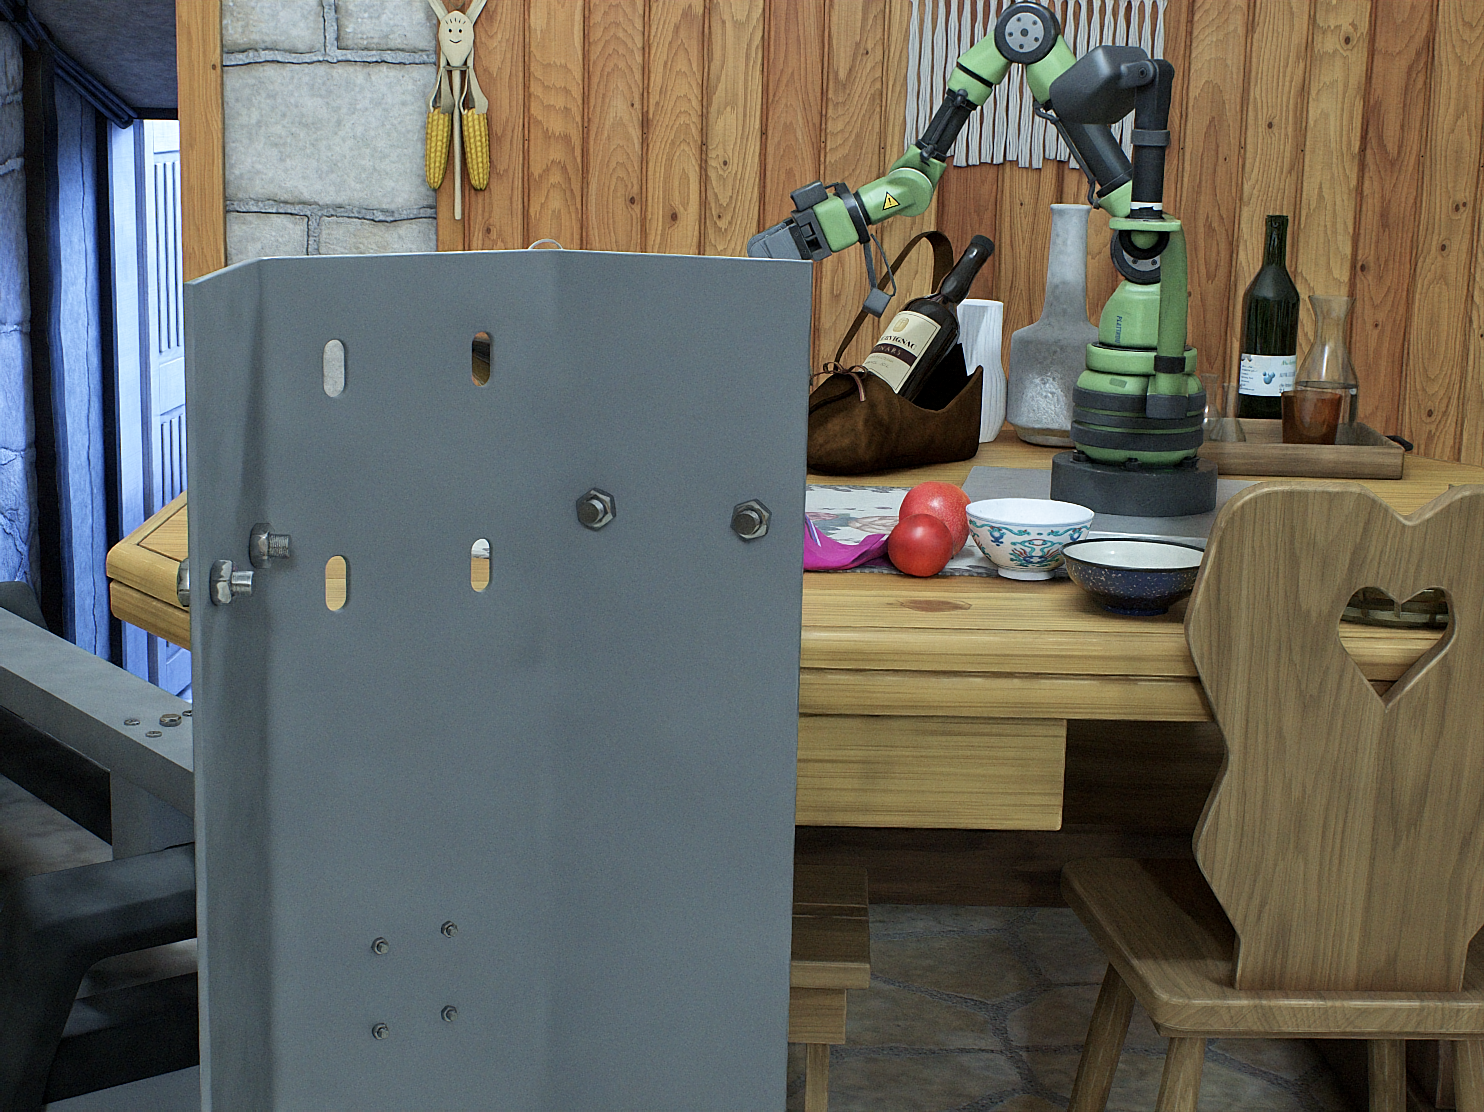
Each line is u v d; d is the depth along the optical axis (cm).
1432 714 195.2
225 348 81.6
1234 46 364.4
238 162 375.1
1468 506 189.1
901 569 219.3
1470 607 192.1
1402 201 368.5
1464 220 368.7
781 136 369.3
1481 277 370.5
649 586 96.9
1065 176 369.2
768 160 370.2
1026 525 214.6
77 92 564.4
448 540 94.6
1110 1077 237.0
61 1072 102.7
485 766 97.6
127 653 613.4
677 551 96.3
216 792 82.0
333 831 93.6
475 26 367.2
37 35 528.2
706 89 368.9
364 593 92.6
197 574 78.6
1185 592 204.1
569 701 98.7
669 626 97.0
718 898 98.9
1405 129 366.2
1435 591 202.0
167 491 639.6
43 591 555.3
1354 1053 282.2
